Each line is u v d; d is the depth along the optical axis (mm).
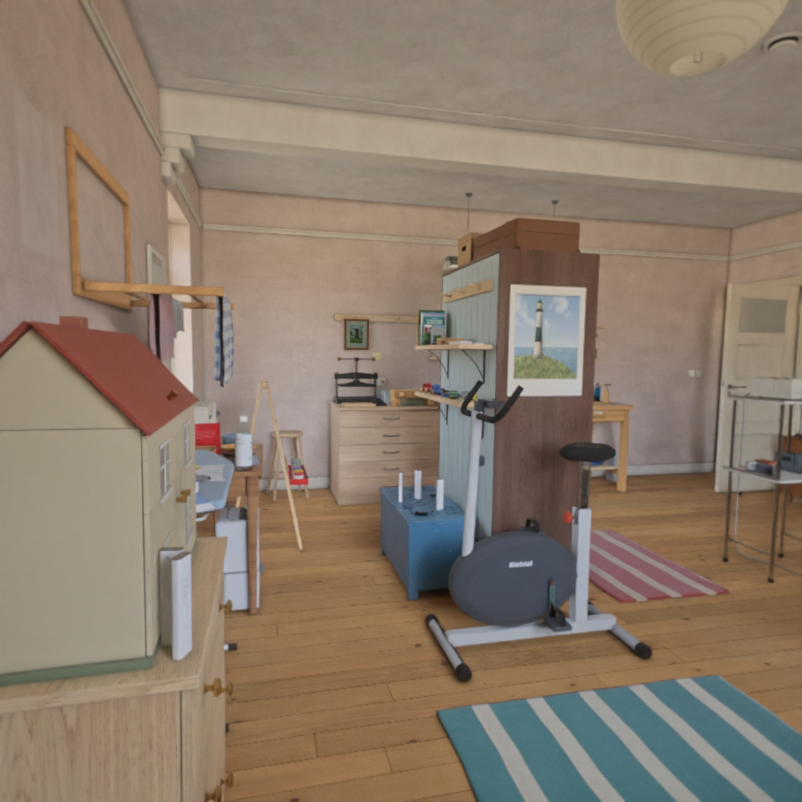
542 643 2619
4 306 1265
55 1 1613
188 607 983
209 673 1208
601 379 6181
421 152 3541
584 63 2839
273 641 2603
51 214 1549
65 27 1689
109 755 911
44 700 870
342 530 4234
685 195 5119
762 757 1901
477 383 2684
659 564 3615
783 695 2260
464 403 2669
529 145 3704
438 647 2568
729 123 3553
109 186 2078
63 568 906
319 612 2897
